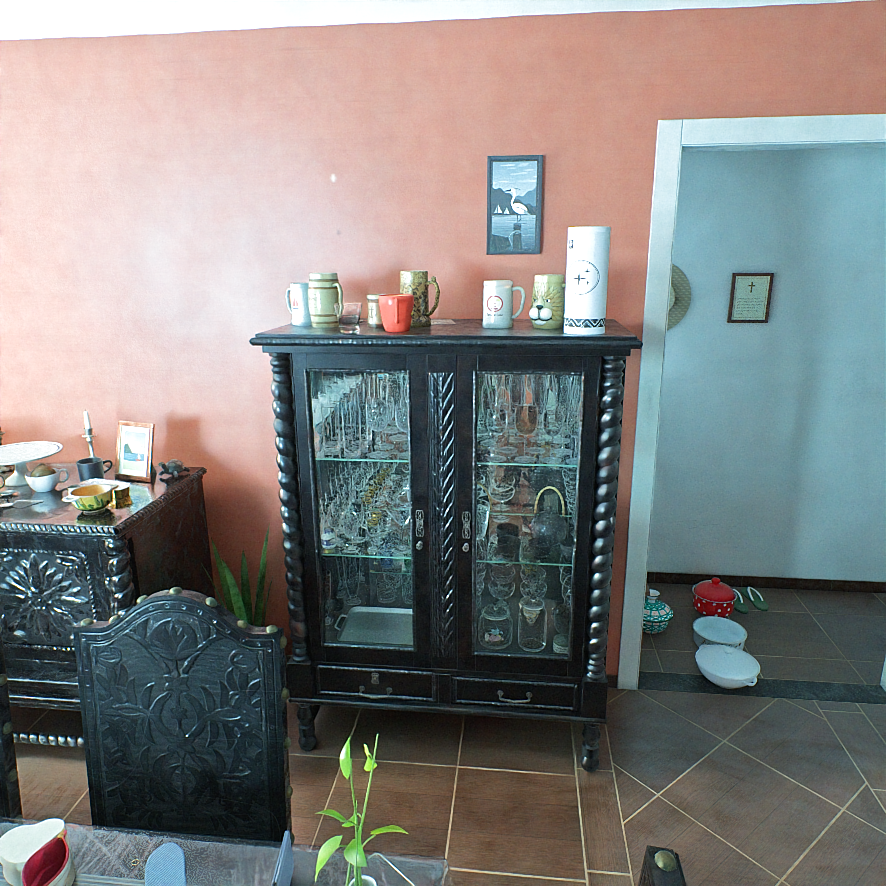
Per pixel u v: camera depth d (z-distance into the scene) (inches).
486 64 90.76
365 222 98.08
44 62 97.03
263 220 99.63
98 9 94.25
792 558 145.18
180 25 93.63
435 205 96.37
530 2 88.17
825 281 129.59
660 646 125.93
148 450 100.84
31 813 89.25
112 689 55.81
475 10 89.12
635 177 92.48
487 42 90.04
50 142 100.01
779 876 79.55
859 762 97.12
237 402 107.82
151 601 54.35
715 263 130.91
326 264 100.34
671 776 94.77
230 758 56.00
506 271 97.74
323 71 93.24
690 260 131.27
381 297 82.36
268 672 54.55
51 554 90.39
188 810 57.21
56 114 98.82
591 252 76.74
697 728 104.28
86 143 99.47
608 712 108.02
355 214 97.94
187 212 100.55
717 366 136.10
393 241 98.37
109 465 109.38
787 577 146.46
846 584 145.09
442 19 89.84
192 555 105.90
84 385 109.98
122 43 95.16
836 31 85.33
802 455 139.02
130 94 96.91
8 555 91.14
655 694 112.31
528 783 93.70
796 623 133.38
